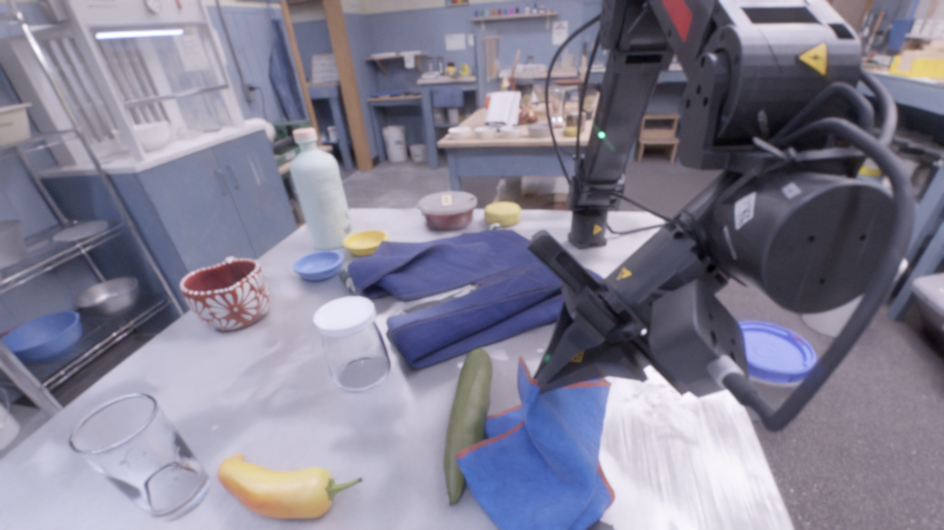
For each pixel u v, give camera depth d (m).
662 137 4.327
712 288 0.248
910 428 1.404
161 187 1.709
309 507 0.310
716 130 0.216
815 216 0.167
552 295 0.566
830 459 1.333
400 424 0.405
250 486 0.316
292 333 0.546
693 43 0.245
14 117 1.327
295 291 0.639
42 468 0.384
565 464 0.311
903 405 1.491
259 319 0.572
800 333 1.880
